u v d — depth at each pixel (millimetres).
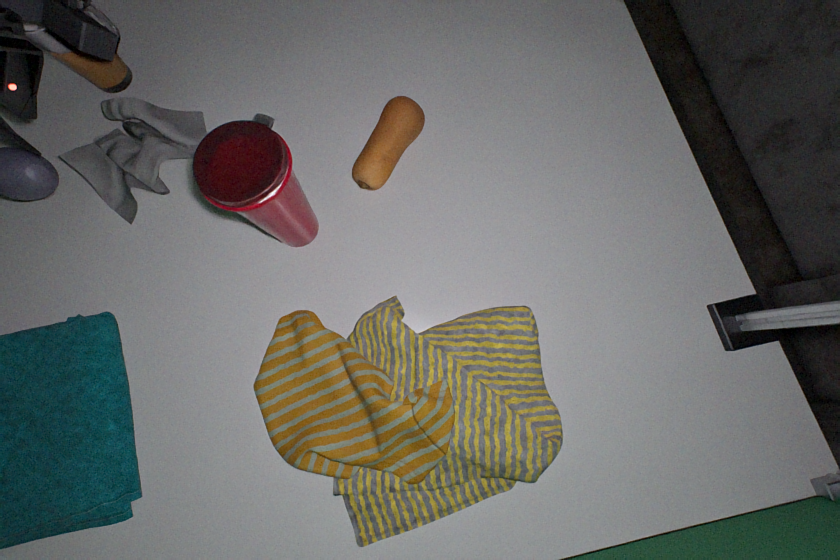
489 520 401
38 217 485
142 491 411
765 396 425
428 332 421
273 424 421
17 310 458
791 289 1167
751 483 405
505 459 362
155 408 431
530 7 549
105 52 353
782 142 1213
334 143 503
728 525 386
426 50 535
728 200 1316
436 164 494
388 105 456
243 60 535
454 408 376
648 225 472
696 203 478
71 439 394
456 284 458
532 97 515
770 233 1287
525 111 511
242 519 404
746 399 424
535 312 450
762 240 1282
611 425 420
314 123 511
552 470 411
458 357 396
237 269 466
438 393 376
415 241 471
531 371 394
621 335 442
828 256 1160
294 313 448
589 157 494
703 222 472
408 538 398
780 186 1247
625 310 449
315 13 552
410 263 465
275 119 513
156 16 554
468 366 391
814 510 380
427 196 484
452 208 480
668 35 1473
